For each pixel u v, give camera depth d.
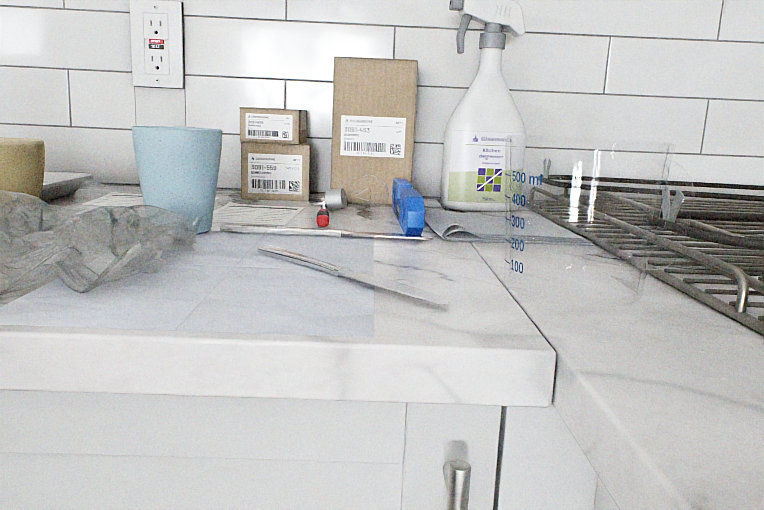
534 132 0.944
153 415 0.385
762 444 0.245
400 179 0.810
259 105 0.929
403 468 0.397
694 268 0.553
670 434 0.249
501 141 0.824
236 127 0.935
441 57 0.919
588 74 0.928
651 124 0.944
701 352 0.343
